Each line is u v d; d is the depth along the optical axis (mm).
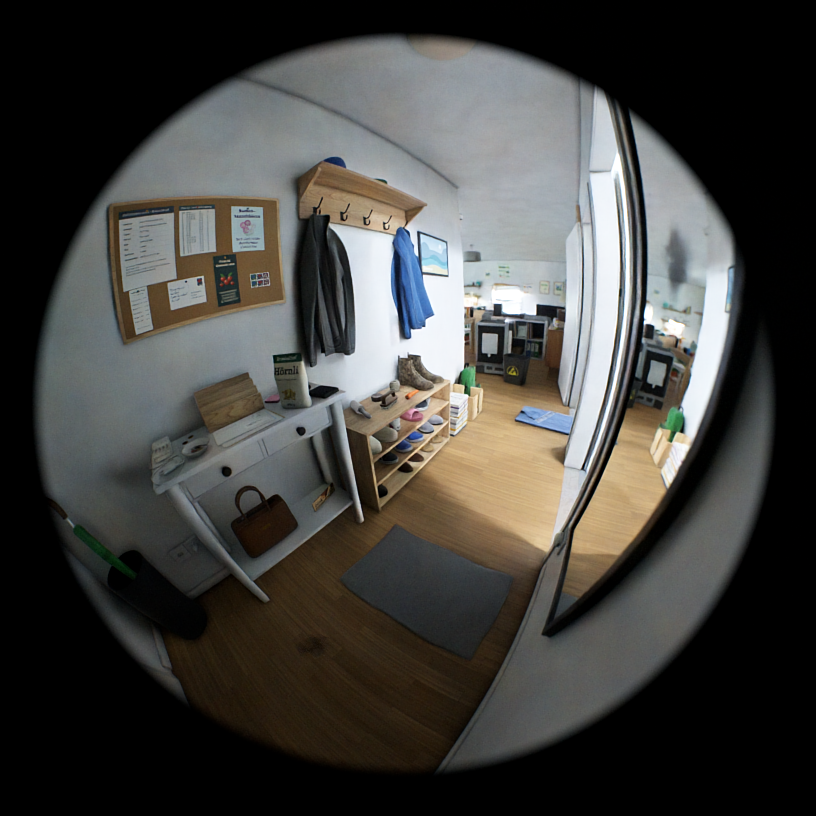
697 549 101
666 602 107
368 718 386
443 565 1023
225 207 603
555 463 1626
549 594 588
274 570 978
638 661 89
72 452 325
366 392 1582
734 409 97
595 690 110
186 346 677
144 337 522
